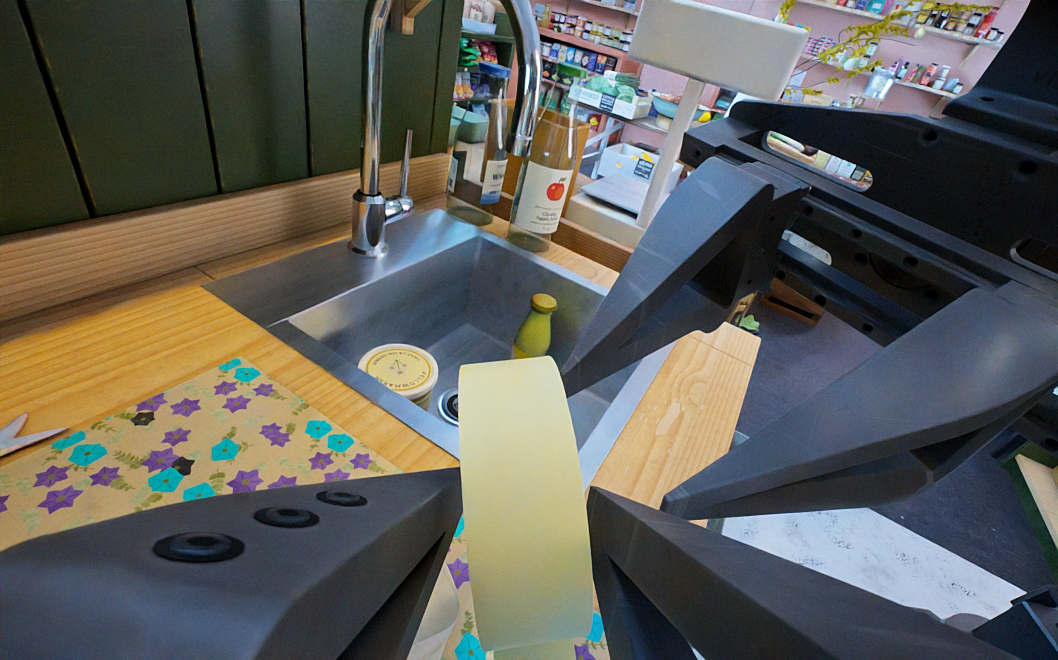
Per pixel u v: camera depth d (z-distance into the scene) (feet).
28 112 1.256
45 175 1.342
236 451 1.189
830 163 14.384
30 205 1.344
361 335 2.006
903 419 0.277
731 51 2.298
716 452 1.579
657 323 0.442
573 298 2.359
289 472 1.175
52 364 1.280
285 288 1.765
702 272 0.524
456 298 2.565
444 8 2.309
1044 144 0.365
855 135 0.455
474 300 2.675
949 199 0.411
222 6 1.519
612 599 0.267
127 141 1.468
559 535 0.239
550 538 0.239
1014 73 0.391
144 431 1.177
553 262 2.450
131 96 1.426
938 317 0.300
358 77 2.070
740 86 2.338
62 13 1.226
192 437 1.193
